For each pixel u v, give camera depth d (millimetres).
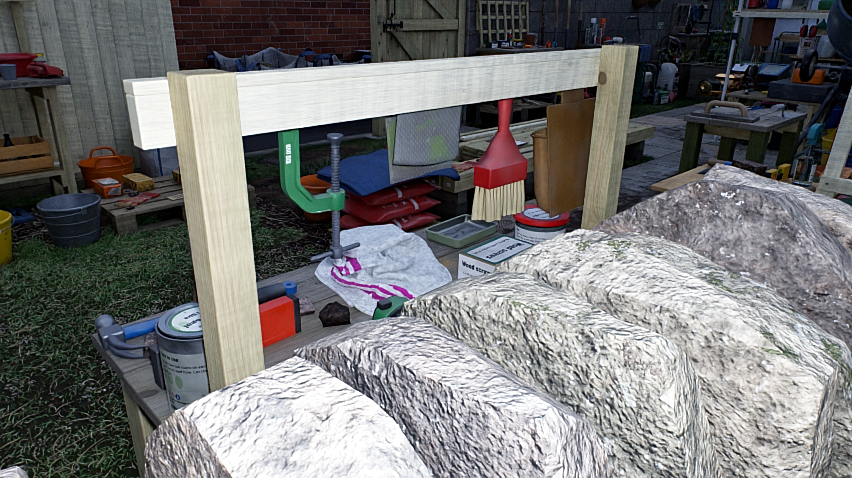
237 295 616
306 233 3299
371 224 3185
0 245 2788
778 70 8942
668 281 386
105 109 3909
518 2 6411
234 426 224
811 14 4927
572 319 321
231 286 608
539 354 337
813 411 325
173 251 3030
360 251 1181
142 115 549
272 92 633
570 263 429
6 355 2119
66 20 3631
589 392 317
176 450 250
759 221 494
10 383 1974
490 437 250
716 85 7054
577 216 3630
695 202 529
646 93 8042
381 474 201
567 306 337
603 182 1103
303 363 253
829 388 335
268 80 627
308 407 223
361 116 723
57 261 2884
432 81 788
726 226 513
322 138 5620
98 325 947
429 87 788
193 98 530
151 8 3937
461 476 269
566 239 454
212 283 595
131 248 3009
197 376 728
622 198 3985
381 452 206
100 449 1693
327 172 3131
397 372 290
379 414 219
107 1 3748
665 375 284
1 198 3604
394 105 754
